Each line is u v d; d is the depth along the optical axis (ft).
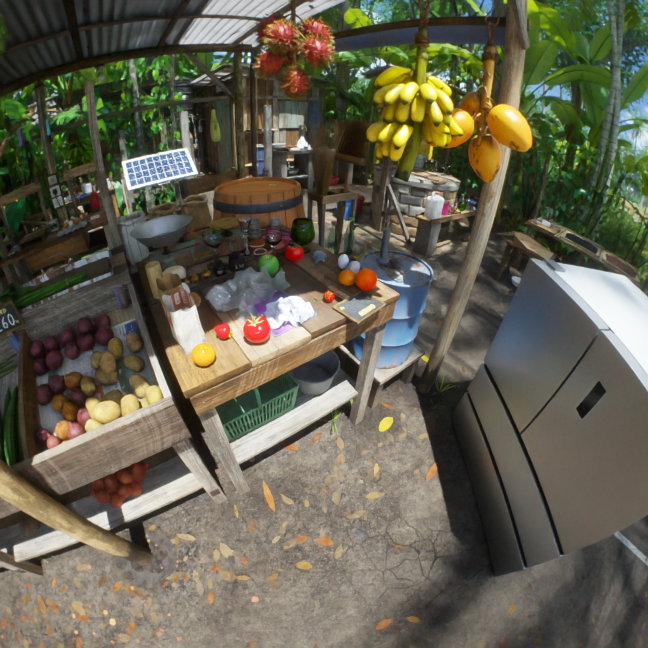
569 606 2.012
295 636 2.348
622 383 1.636
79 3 1.955
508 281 9.410
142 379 2.404
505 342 3.537
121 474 2.945
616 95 6.356
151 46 5.175
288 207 5.400
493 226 13.974
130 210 11.213
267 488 4.043
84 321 2.465
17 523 2.227
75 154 5.379
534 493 2.541
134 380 2.356
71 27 2.349
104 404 2.003
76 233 5.415
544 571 2.629
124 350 2.745
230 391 2.512
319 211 5.471
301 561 3.194
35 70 3.458
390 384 5.748
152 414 2.069
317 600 2.765
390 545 3.371
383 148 1.966
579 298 2.355
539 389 2.788
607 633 1.312
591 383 2.014
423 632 2.308
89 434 1.810
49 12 1.718
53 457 1.599
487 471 3.617
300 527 3.594
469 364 6.194
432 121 1.656
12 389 2.096
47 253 5.111
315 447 4.650
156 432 2.187
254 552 3.256
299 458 4.481
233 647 2.141
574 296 2.377
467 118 2.212
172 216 3.600
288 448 4.607
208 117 19.938
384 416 5.155
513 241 8.527
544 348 2.754
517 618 2.162
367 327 3.328
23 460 1.618
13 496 1.186
